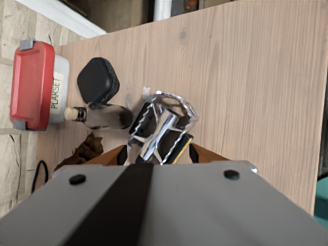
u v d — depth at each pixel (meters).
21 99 0.356
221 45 0.212
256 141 0.191
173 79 0.244
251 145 0.193
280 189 0.179
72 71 0.363
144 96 0.268
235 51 0.204
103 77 0.270
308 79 0.170
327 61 0.164
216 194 0.055
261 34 0.191
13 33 0.392
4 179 0.396
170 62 0.247
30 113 0.336
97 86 0.276
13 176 0.410
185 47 0.236
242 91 0.199
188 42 0.234
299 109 0.173
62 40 0.489
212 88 0.216
